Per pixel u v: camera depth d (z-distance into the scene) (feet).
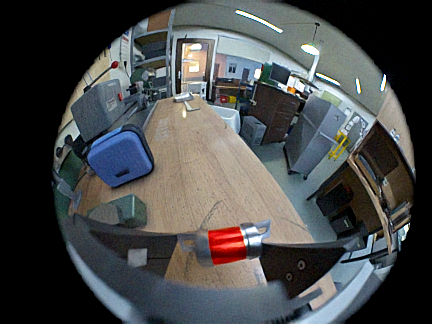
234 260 0.247
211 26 2.624
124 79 1.093
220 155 0.829
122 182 0.480
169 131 0.955
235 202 0.616
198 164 0.742
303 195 4.048
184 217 0.512
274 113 4.017
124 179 0.478
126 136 0.335
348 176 2.999
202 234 0.268
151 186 0.572
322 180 4.926
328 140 2.852
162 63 2.457
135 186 0.542
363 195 2.315
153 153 0.741
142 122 1.040
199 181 0.661
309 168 4.129
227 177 0.714
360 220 2.390
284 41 3.662
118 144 0.322
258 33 3.467
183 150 0.806
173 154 0.765
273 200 0.661
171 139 0.876
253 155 0.892
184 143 0.860
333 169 6.041
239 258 0.248
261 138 5.223
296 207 3.646
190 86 6.420
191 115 1.239
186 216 0.518
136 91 0.729
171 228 0.461
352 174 2.789
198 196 0.600
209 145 0.885
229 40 4.464
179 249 0.407
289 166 5.005
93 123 0.246
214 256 0.233
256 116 5.095
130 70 1.170
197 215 0.533
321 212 3.636
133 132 0.363
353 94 5.514
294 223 0.579
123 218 0.290
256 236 0.267
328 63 3.544
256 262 0.425
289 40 3.161
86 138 0.247
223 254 0.238
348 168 2.938
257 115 5.001
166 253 0.206
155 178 0.612
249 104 5.385
